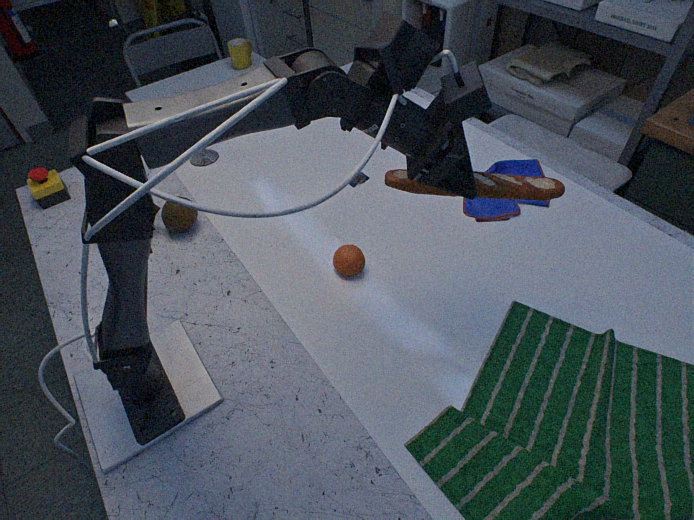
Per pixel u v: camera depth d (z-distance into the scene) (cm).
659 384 66.9
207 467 63.3
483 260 86.4
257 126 45.7
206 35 209.1
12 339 186.7
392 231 93.3
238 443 65.4
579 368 69.5
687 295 78.0
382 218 96.2
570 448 60.7
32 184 104.0
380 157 111.5
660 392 66.0
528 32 197.5
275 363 74.1
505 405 66.2
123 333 57.0
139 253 49.7
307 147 116.5
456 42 190.9
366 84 49.0
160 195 38.4
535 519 54.4
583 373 68.8
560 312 77.2
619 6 129.9
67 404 165.0
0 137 284.0
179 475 62.8
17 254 222.1
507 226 92.3
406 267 86.4
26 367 176.9
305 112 46.8
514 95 177.7
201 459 64.1
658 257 84.3
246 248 92.5
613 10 131.0
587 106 162.3
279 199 102.7
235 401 69.9
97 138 38.9
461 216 95.2
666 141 110.2
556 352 71.6
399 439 64.2
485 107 49.6
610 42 173.0
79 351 77.9
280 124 46.7
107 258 48.4
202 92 45.1
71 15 470.5
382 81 50.4
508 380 68.9
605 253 85.8
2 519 139.1
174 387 70.9
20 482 146.7
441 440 62.8
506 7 202.1
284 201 102.1
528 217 93.8
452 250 88.7
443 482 59.5
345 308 80.6
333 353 74.5
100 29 434.9
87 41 415.1
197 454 64.6
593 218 92.4
